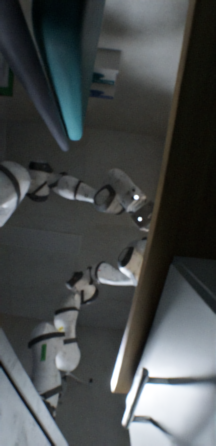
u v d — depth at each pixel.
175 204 0.240
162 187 0.235
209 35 0.181
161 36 0.541
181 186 0.233
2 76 0.679
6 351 0.140
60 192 0.704
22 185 0.414
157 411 0.201
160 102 0.990
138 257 0.623
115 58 0.638
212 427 0.115
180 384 0.165
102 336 2.172
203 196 0.236
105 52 0.633
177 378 0.172
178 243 0.256
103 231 1.931
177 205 0.240
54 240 1.945
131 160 1.717
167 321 0.219
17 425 0.131
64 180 0.681
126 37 0.565
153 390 0.223
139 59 0.666
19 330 2.078
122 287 2.131
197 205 0.240
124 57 0.666
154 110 1.106
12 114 1.454
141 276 0.282
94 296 0.835
